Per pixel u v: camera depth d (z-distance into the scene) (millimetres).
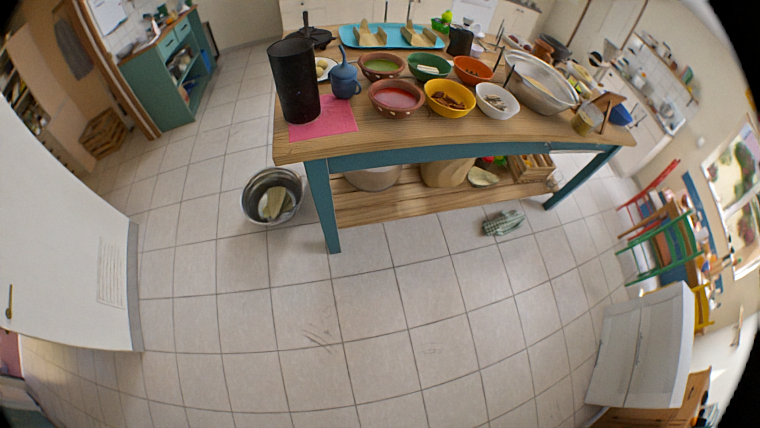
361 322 1219
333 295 1275
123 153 1712
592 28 1623
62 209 619
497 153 786
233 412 953
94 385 787
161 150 1702
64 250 600
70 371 746
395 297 1280
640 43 975
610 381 802
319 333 1186
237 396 999
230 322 1176
